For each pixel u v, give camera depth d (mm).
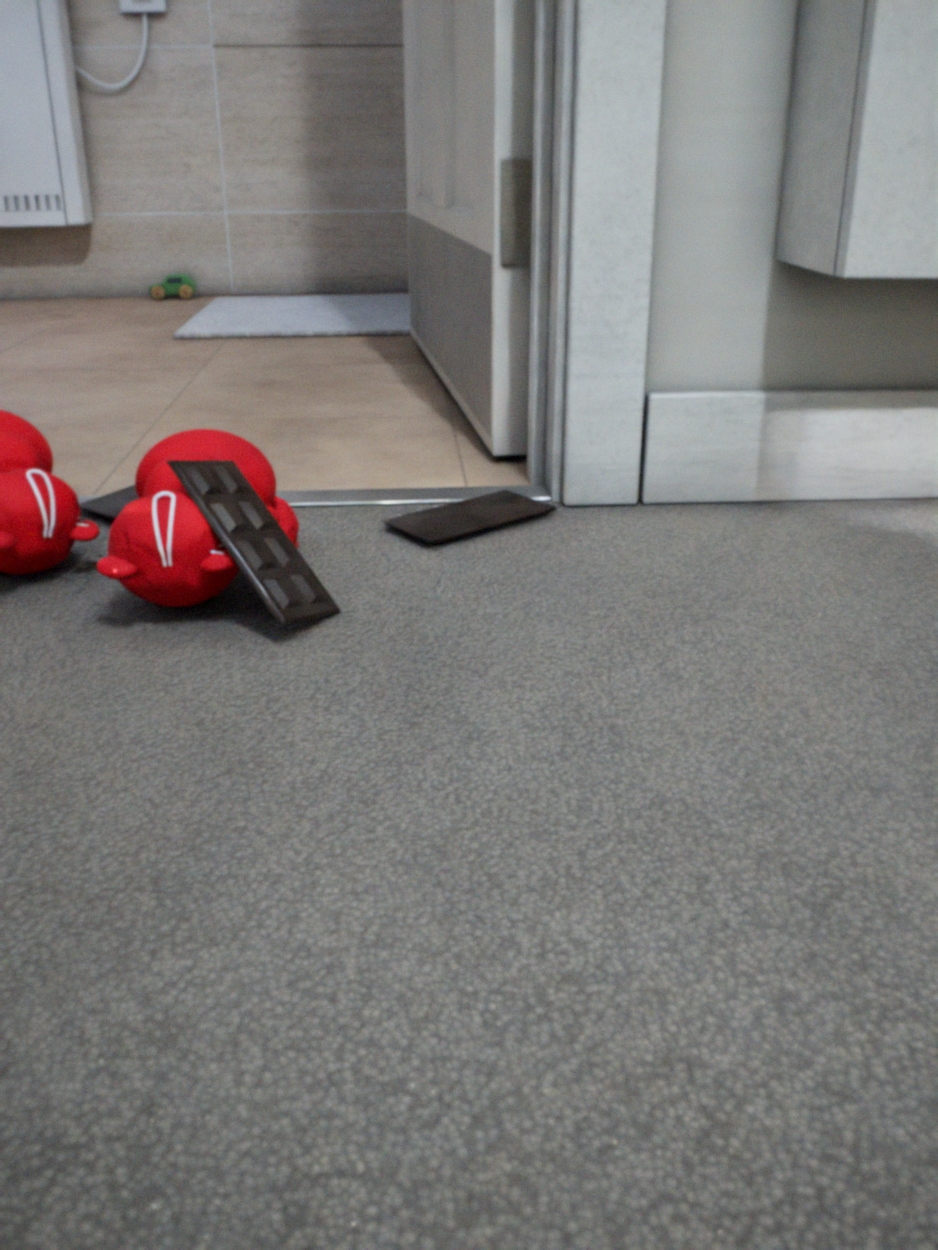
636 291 842
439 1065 356
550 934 416
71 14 2052
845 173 718
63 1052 361
